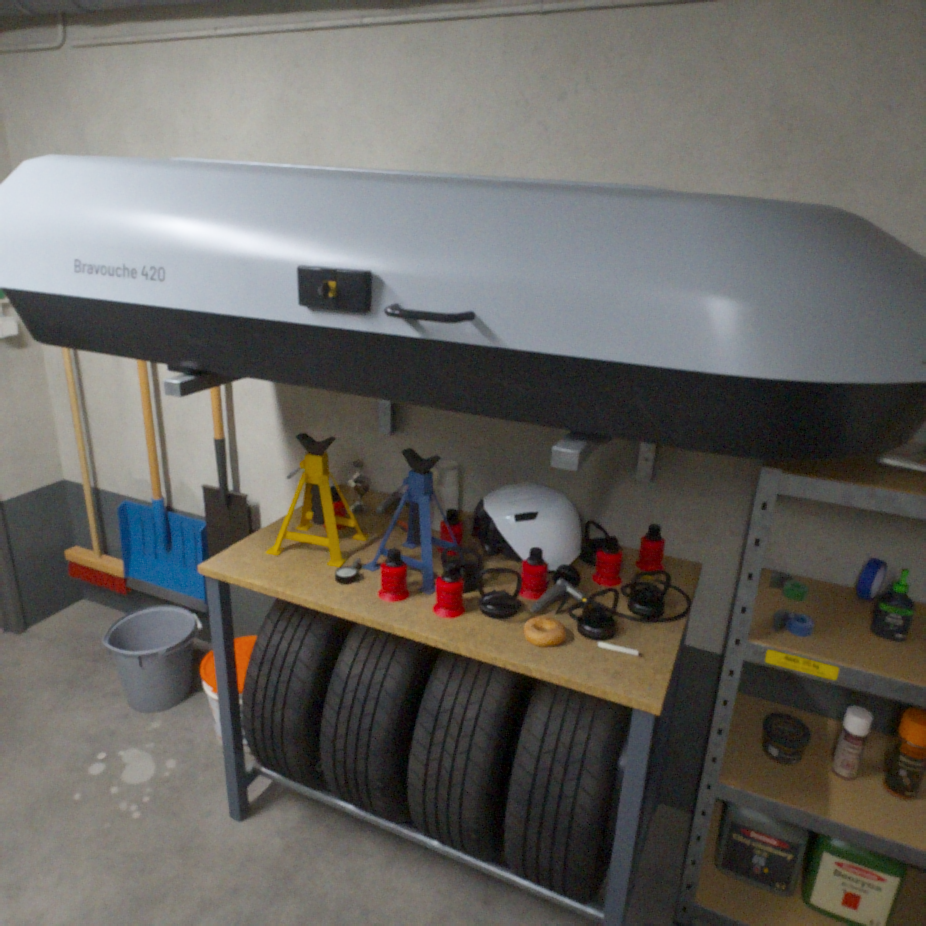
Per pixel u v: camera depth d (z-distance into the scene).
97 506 2.774
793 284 0.824
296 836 1.921
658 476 1.781
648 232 0.902
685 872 1.664
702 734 1.944
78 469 2.757
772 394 0.858
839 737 1.576
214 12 1.921
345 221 1.059
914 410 0.910
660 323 0.865
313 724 1.725
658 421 0.939
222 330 1.185
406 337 1.028
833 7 1.359
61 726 2.283
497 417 1.061
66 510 2.845
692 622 1.859
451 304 0.974
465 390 1.045
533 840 1.467
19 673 2.523
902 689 1.332
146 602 2.824
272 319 1.100
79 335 1.366
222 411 2.274
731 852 1.721
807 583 1.660
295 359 1.155
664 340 0.865
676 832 1.976
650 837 1.958
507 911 1.739
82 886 1.762
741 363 0.837
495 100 1.677
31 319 1.399
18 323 2.536
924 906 1.692
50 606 2.854
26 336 2.571
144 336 1.283
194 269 1.150
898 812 1.493
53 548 2.821
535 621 1.475
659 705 1.275
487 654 1.405
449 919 1.714
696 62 1.481
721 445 0.924
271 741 1.734
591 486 1.866
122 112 2.153
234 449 2.372
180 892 1.756
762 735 1.699
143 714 2.348
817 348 0.820
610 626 1.465
